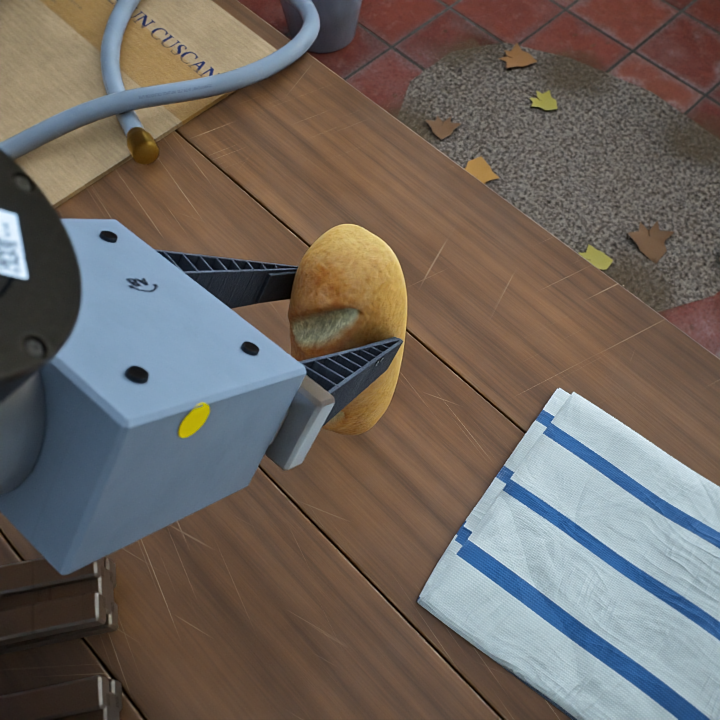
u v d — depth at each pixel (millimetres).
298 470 481
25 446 189
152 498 214
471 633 433
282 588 447
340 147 609
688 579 441
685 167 1587
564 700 416
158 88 590
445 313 538
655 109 1664
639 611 436
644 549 454
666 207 1536
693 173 1579
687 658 423
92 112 582
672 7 1825
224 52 653
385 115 626
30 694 382
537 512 465
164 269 263
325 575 451
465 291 547
